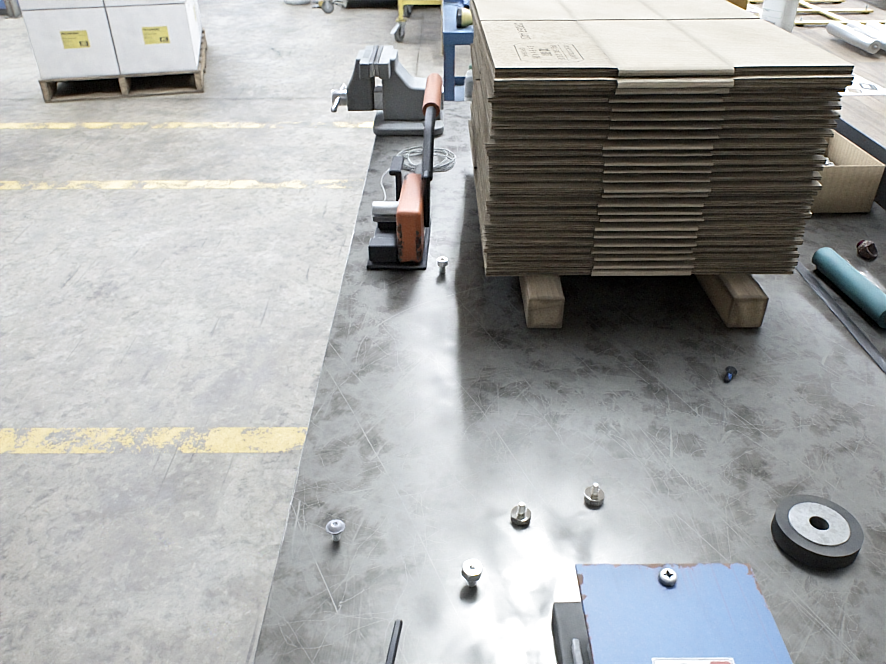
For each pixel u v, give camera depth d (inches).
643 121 29.00
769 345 30.31
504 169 29.70
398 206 35.21
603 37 31.92
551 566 20.98
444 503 23.02
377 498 23.21
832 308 32.66
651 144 28.99
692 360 29.43
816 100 28.21
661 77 27.63
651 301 33.30
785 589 20.30
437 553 21.38
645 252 31.41
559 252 31.91
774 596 20.11
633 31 32.96
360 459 24.70
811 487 23.55
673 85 27.35
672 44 30.72
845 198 40.85
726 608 17.20
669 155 29.16
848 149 43.24
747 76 27.68
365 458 24.74
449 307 32.92
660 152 29.27
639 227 30.85
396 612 19.73
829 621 19.45
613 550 21.45
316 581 20.58
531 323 31.28
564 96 28.27
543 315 31.05
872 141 42.81
